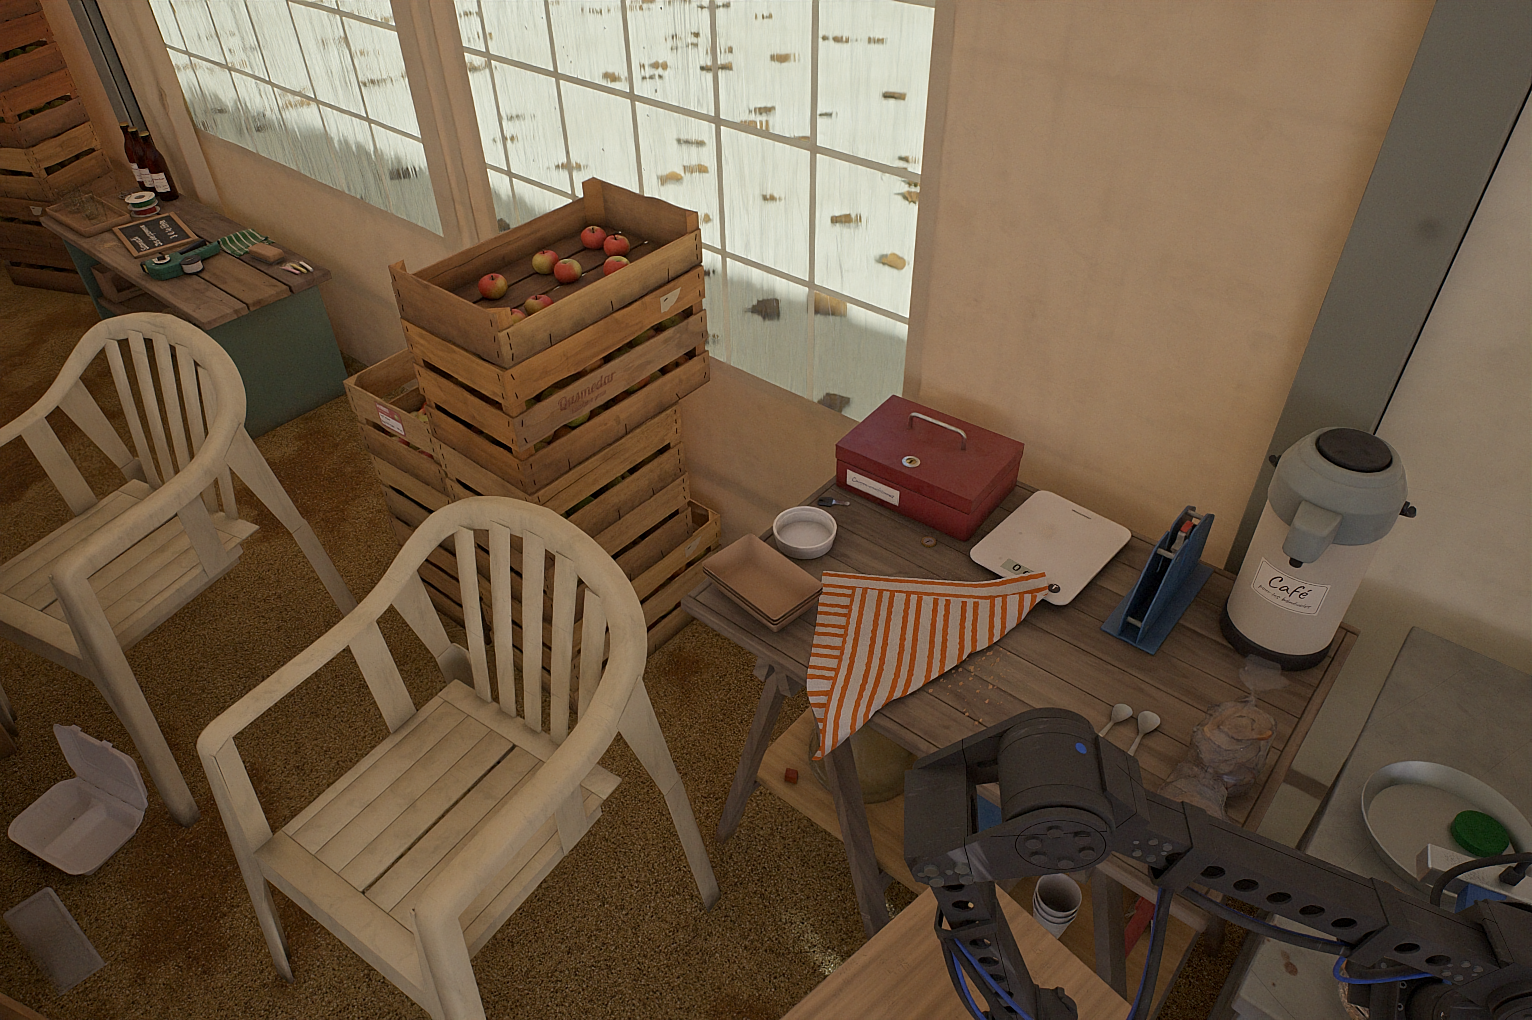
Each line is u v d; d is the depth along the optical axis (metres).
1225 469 1.551
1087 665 1.401
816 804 1.864
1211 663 1.400
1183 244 1.424
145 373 2.123
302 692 2.371
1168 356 1.523
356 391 2.186
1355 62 1.177
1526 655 1.406
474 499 1.629
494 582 1.654
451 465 2.047
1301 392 1.359
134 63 3.392
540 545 1.563
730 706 2.316
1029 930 1.139
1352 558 1.252
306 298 3.100
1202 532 1.461
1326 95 1.214
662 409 2.087
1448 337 1.259
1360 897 0.682
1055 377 1.675
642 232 2.072
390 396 3.328
